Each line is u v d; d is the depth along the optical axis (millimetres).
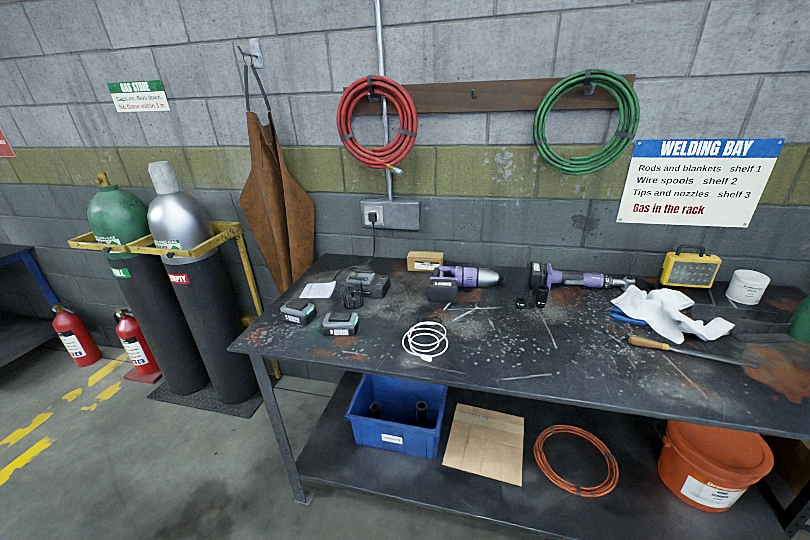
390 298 1353
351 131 1374
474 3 1154
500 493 1377
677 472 1305
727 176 1201
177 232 1563
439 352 1073
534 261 1414
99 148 1793
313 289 1428
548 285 1343
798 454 1397
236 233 1762
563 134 1265
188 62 1472
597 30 1110
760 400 870
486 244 1530
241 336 1184
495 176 1389
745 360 990
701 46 1069
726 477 1178
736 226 1263
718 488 1212
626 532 1243
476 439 1583
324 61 1344
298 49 1347
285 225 1666
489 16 1161
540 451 1514
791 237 1243
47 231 2179
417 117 1356
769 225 1242
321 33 1306
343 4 1243
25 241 2273
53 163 1910
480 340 1114
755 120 1119
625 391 912
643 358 1014
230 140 1593
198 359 2120
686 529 1243
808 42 1011
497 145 1338
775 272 1307
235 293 2037
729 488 1198
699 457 1198
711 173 1208
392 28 1243
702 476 1226
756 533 1223
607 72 1092
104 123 1712
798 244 1248
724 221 1265
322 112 1435
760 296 1206
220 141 1608
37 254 2306
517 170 1359
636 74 1137
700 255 1203
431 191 1478
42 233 2197
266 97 1391
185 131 1626
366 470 1482
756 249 1287
